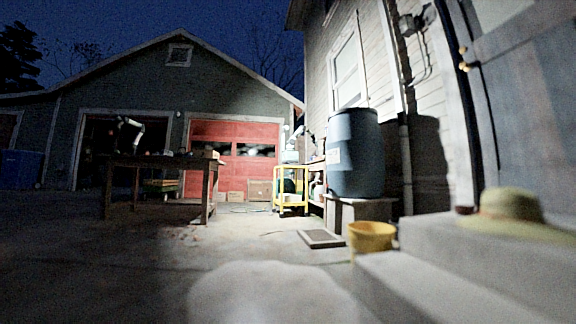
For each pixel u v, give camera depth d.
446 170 1.152
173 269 0.941
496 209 0.561
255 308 0.673
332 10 3.119
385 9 1.650
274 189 2.875
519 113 0.757
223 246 1.359
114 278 0.760
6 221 1.303
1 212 1.544
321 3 3.766
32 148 3.588
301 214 2.733
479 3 0.940
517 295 0.390
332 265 1.072
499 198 0.559
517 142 0.765
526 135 0.729
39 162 3.427
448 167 1.140
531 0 0.730
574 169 0.586
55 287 0.615
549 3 0.657
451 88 1.099
